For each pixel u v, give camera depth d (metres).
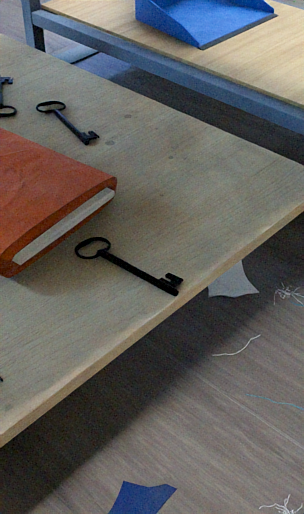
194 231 0.860
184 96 1.541
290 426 0.879
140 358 0.968
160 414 0.896
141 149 1.005
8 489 0.818
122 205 0.903
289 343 0.985
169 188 0.930
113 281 0.793
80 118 1.074
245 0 1.506
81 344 0.721
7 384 0.682
